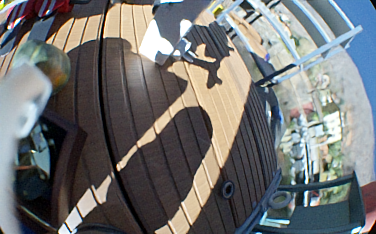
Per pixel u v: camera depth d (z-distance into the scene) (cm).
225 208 16.2
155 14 10.5
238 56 37.9
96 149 10.2
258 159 25.3
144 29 18.6
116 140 11.7
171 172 13.9
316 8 44.5
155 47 14.6
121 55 15.0
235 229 15.9
